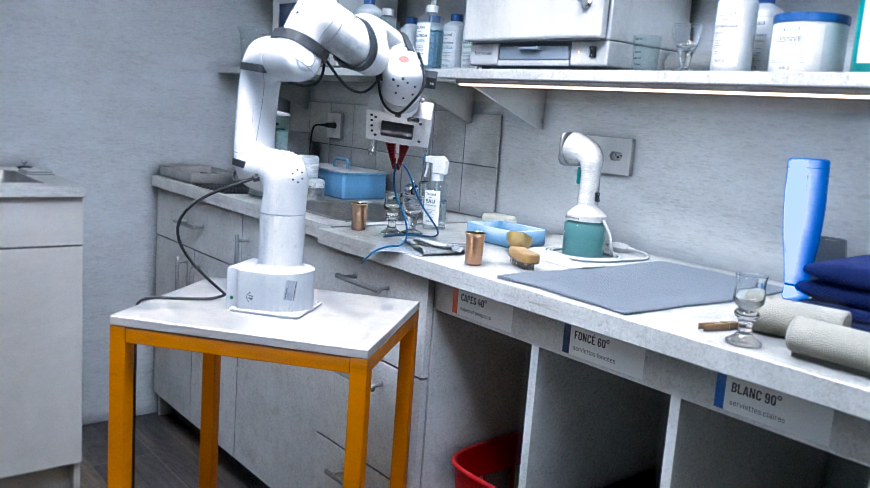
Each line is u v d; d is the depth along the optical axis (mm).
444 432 1770
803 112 1650
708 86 1486
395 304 1579
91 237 2842
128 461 1405
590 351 1376
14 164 2651
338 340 1308
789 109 1672
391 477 1654
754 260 1745
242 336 1311
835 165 1605
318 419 2037
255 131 1499
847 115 1583
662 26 1750
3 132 2615
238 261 2458
